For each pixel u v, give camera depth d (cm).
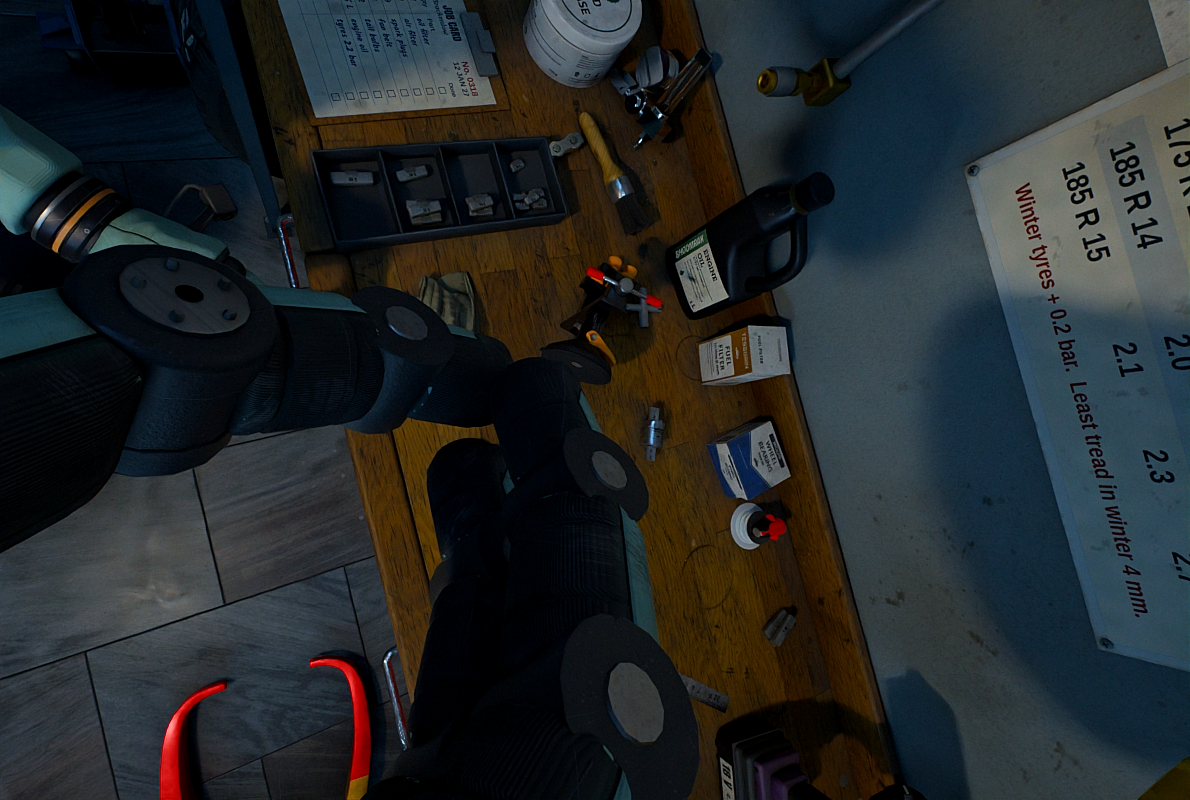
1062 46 40.7
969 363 51.4
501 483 12.7
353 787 117.5
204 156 128.9
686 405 71.6
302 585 125.5
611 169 68.7
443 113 63.3
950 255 50.9
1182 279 37.3
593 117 71.7
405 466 56.9
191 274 8.4
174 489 118.5
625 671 6.9
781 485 74.6
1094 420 43.3
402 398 11.7
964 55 46.4
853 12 54.0
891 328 57.7
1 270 91.7
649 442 65.8
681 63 74.2
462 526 11.8
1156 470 40.7
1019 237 45.2
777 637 70.2
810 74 54.0
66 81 120.2
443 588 11.0
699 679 67.2
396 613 54.8
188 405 8.1
